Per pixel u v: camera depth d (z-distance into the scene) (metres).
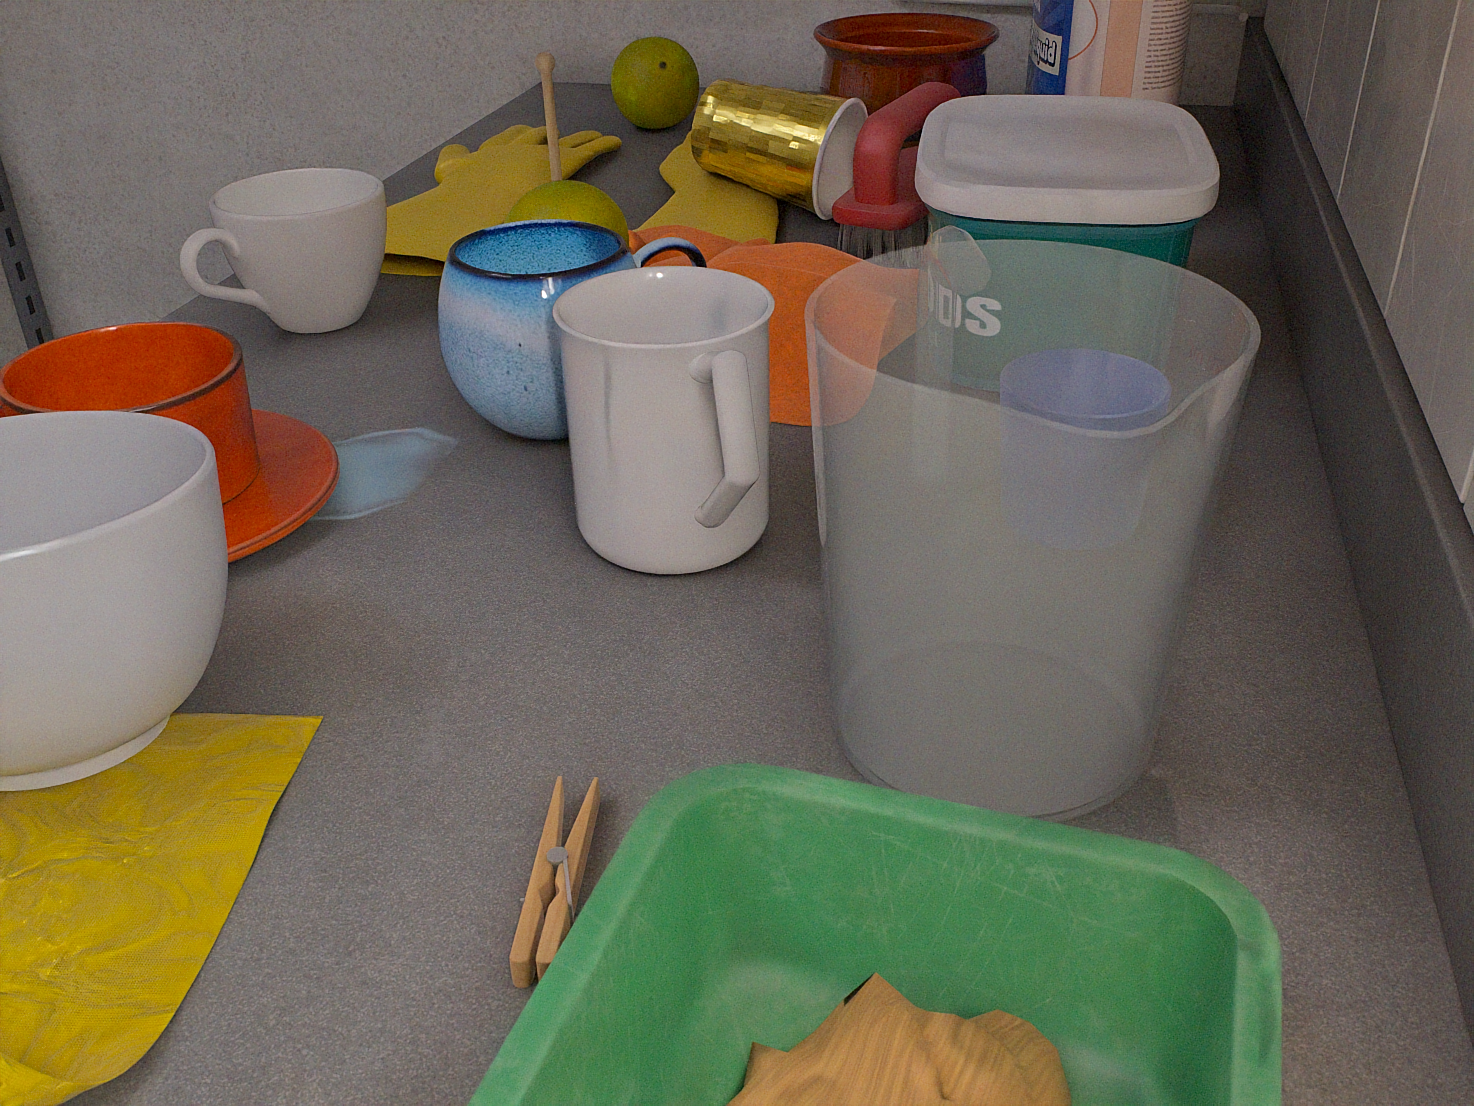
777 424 0.636
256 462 0.572
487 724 0.449
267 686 0.469
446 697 0.462
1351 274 0.590
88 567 0.373
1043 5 0.975
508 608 0.508
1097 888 0.310
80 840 0.405
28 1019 0.349
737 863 0.338
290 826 0.409
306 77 1.315
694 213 0.857
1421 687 0.406
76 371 0.574
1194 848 0.393
